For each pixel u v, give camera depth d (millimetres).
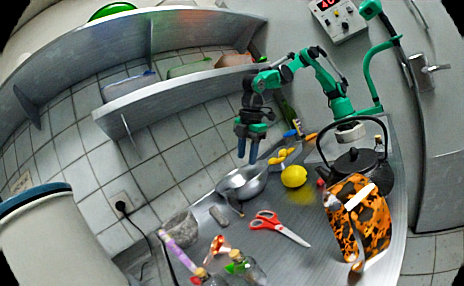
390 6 181
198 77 437
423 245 284
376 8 167
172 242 263
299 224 308
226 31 721
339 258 171
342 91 467
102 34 290
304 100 878
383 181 175
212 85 549
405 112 418
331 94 498
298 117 971
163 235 255
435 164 281
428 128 292
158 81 619
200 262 327
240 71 541
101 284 112
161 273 316
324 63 665
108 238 402
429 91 231
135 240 465
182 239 388
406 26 180
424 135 325
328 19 462
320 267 178
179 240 385
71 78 332
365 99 583
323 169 306
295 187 470
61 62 226
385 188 172
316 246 225
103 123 307
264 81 296
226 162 755
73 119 381
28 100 159
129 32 377
